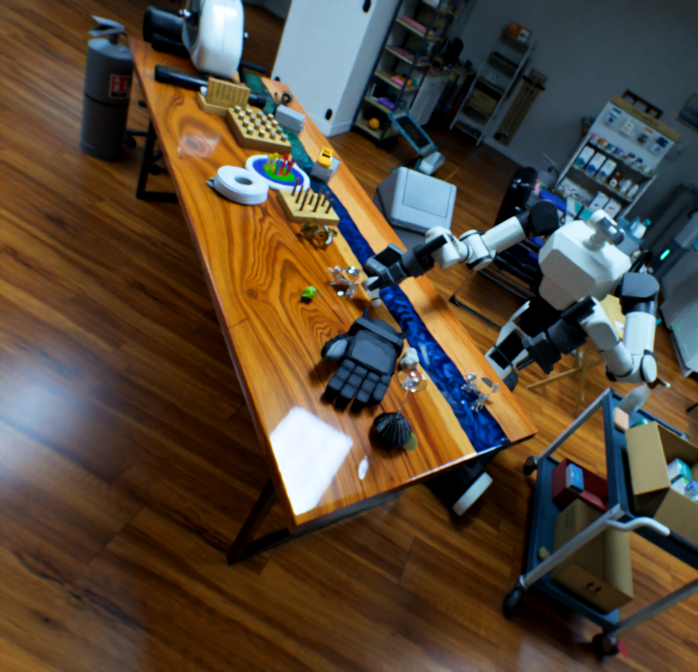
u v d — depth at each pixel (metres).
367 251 1.731
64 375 1.617
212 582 1.367
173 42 2.238
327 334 1.297
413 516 1.832
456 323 1.644
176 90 1.997
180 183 1.508
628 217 7.194
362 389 1.148
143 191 2.481
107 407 1.603
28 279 1.831
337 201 1.918
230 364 1.970
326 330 1.307
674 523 1.400
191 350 1.933
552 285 1.617
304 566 1.514
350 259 1.637
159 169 2.719
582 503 1.876
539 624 1.738
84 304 1.862
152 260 2.208
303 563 1.520
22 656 1.089
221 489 1.574
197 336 2.000
